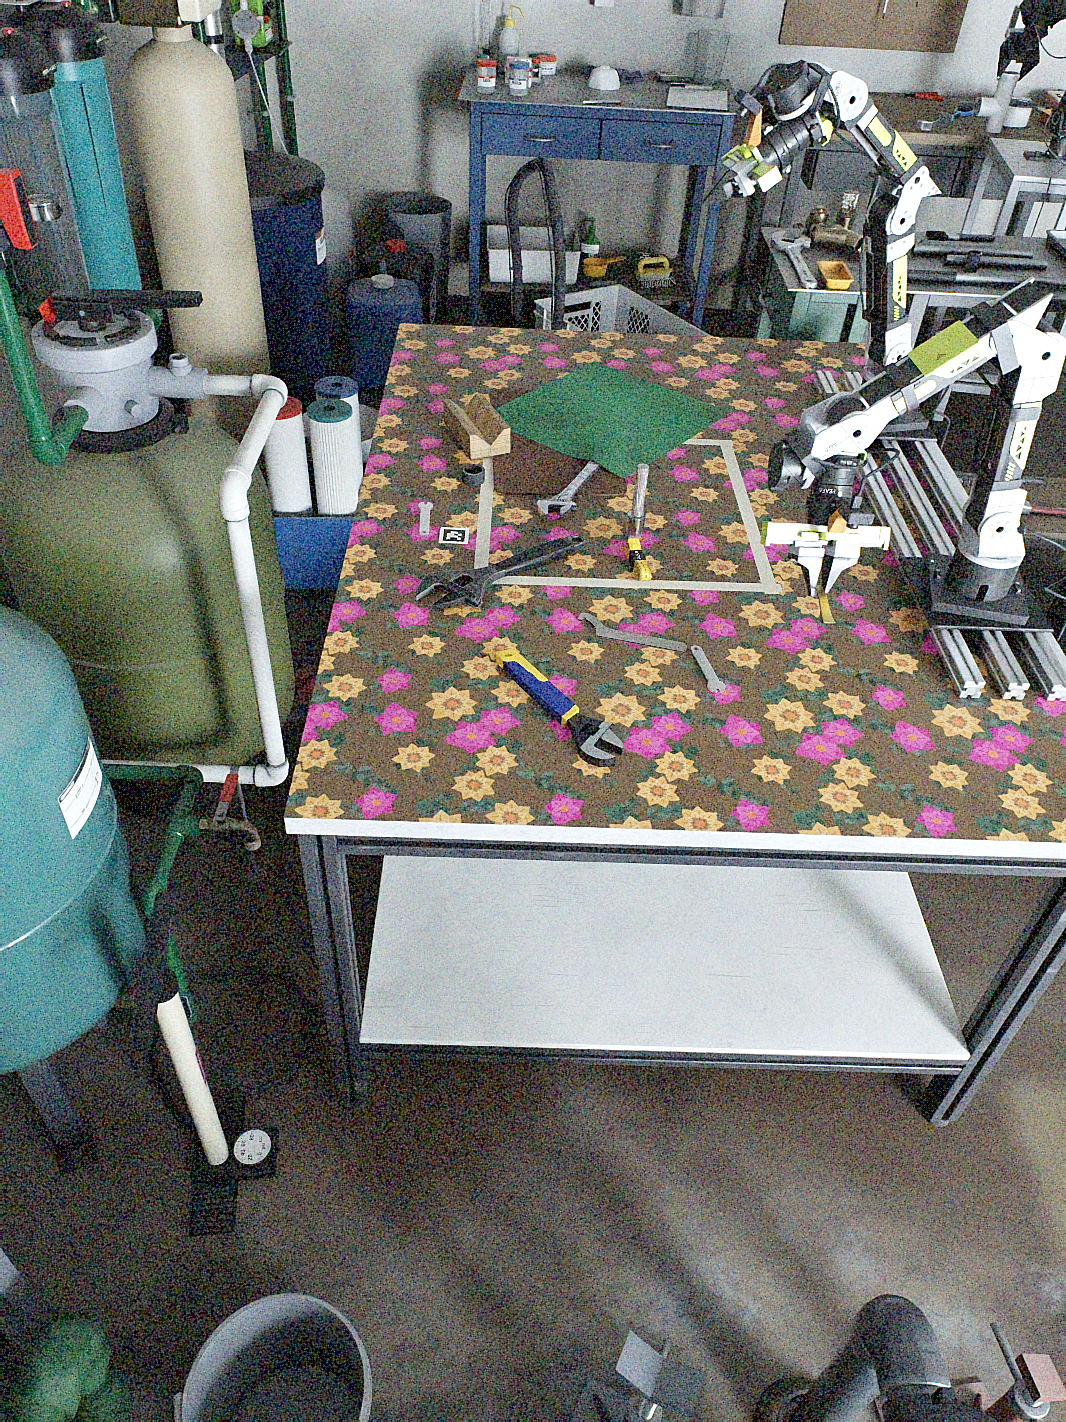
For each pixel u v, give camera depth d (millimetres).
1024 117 3643
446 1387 1493
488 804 1303
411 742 1381
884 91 4023
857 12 3840
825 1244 1661
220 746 2117
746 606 1641
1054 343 1329
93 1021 1552
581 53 3963
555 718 1424
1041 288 2479
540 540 1758
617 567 1707
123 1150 1727
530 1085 1841
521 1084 1842
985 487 1500
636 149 3694
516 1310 1572
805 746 1406
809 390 2239
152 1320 1542
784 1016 1696
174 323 2825
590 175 4247
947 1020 1703
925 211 4308
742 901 1867
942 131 3592
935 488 1920
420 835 1294
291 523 2759
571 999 1703
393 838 1313
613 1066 1875
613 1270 1619
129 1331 1530
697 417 2119
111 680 1945
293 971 1994
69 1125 1686
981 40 3905
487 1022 1665
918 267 2554
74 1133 1706
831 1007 1712
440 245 4195
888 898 1886
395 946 1765
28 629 1360
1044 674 1505
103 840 1458
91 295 1698
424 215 4075
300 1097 1807
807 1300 1599
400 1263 1614
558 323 2878
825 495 1453
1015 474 1457
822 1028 1683
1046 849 1304
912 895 1893
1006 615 1568
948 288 2454
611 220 4361
